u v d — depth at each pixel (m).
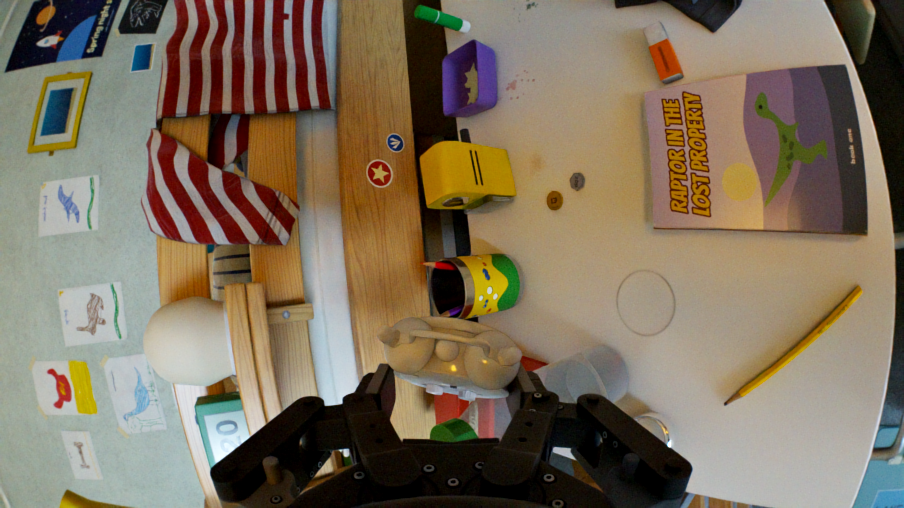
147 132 1.012
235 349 0.248
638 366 0.320
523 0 0.399
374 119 0.499
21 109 0.626
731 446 0.228
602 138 0.339
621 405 0.335
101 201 0.901
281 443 0.094
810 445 0.161
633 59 0.293
